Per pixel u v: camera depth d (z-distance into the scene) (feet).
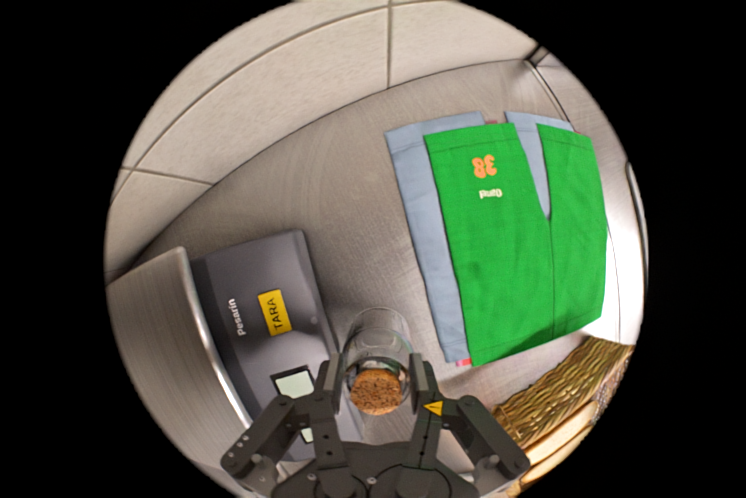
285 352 0.643
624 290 0.738
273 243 0.630
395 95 0.688
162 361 0.524
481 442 0.299
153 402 0.557
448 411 0.376
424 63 0.603
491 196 0.698
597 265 0.713
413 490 0.207
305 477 0.240
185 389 0.531
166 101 0.275
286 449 0.339
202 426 0.549
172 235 0.760
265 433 0.302
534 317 0.738
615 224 0.707
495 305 0.737
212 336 0.590
